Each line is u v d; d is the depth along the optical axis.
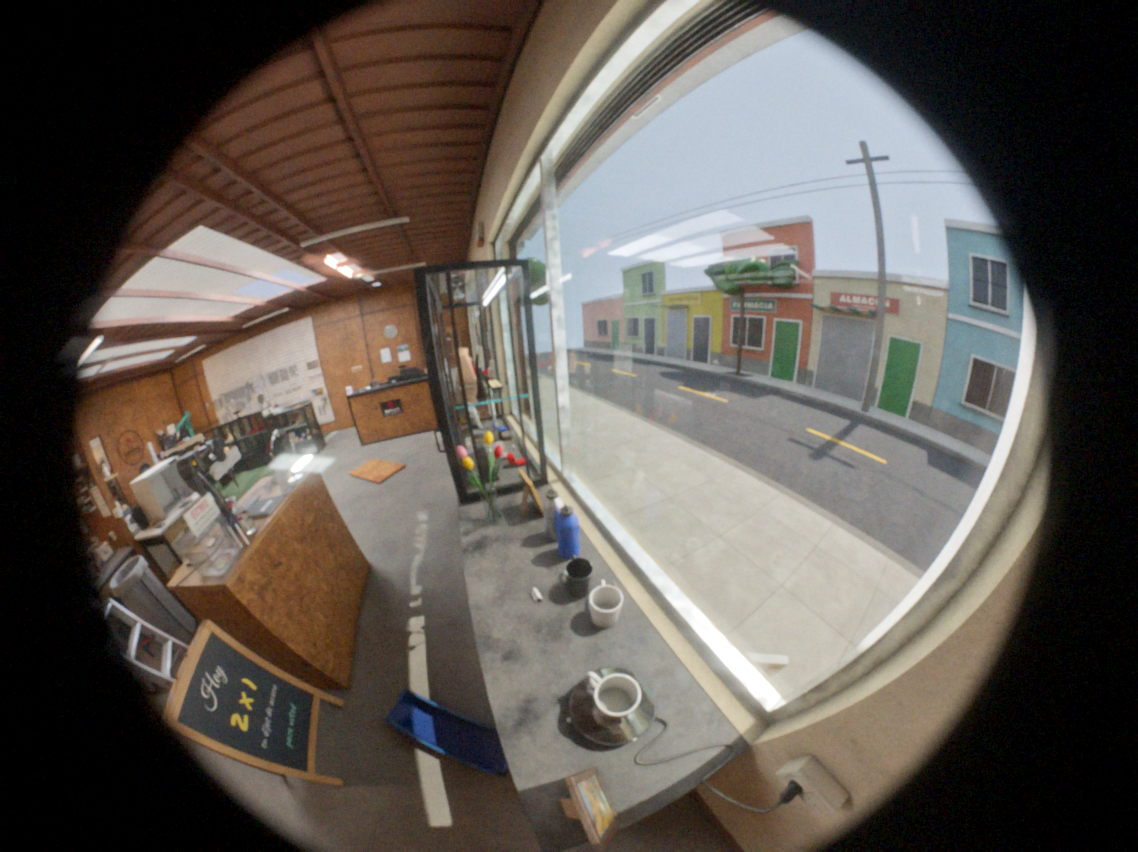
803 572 1.250
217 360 2.931
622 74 0.274
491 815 0.359
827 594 1.037
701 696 0.377
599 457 3.067
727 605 1.209
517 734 0.342
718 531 1.782
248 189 0.512
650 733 0.325
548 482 1.272
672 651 0.497
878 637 0.138
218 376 3.056
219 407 3.255
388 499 2.438
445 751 0.548
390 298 4.470
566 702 0.412
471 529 0.978
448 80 0.489
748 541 1.628
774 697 0.299
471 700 0.848
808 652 0.782
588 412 4.657
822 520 1.619
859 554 1.188
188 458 0.408
